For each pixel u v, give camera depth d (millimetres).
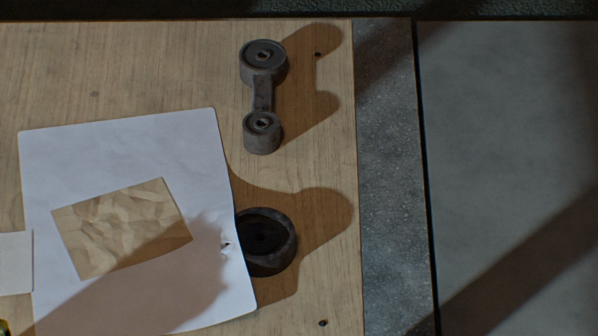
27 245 1552
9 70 1729
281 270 1528
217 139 1653
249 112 1681
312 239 1558
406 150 2757
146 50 1750
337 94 1700
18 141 1652
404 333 2481
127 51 1749
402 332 2482
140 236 1560
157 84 1712
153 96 1699
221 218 1550
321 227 1568
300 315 1492
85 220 1575
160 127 1666
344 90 1704
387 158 2744
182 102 1693
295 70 1726
